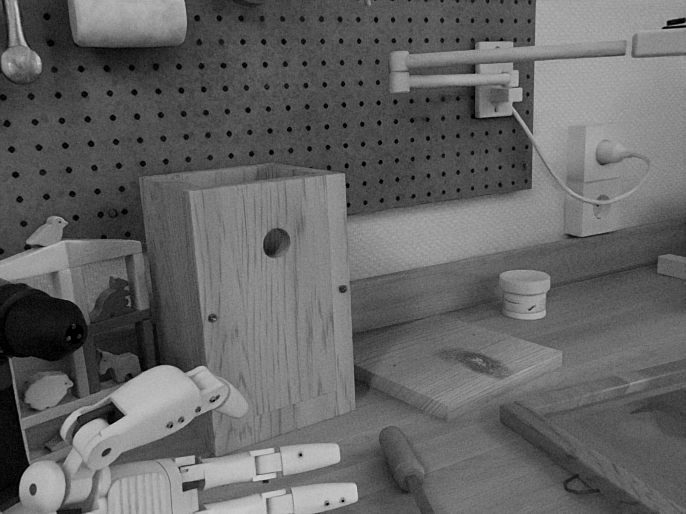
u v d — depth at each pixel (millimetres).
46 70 656
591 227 1051
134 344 739
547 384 705
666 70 1115
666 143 1150
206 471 300
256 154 775
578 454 537
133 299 643
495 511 499
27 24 640
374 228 902
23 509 223
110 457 234
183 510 280
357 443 605
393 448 549
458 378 688
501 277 912
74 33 618
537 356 734
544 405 622
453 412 637
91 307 745
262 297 588
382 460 575
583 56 660
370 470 560
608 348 792
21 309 431
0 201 658
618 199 930
